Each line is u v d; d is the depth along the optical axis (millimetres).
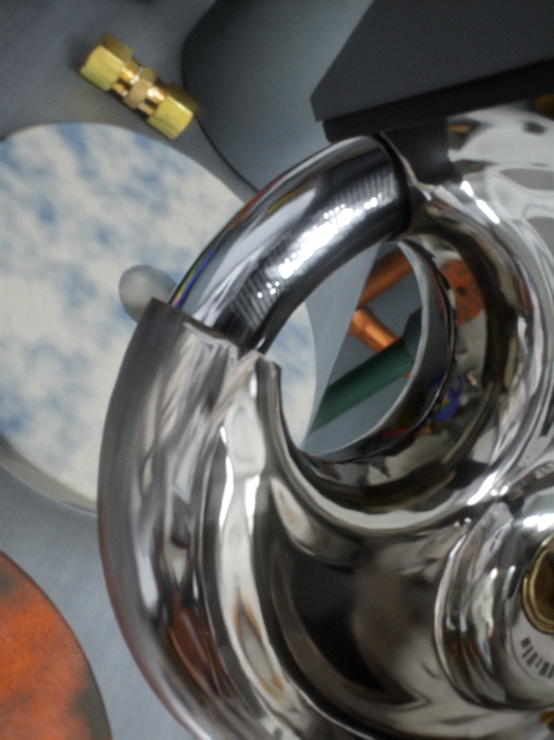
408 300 646
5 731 234
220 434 81
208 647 86
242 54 380
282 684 89
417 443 99
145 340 84
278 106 378
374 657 94
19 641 245
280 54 368
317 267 87
